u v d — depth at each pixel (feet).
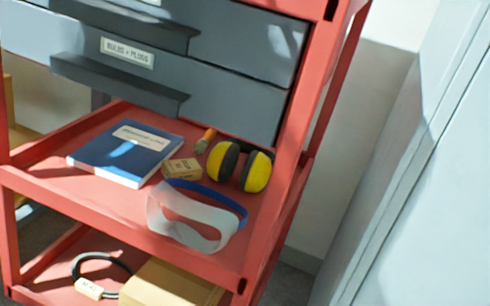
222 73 1.545
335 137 3.470
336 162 3.564
